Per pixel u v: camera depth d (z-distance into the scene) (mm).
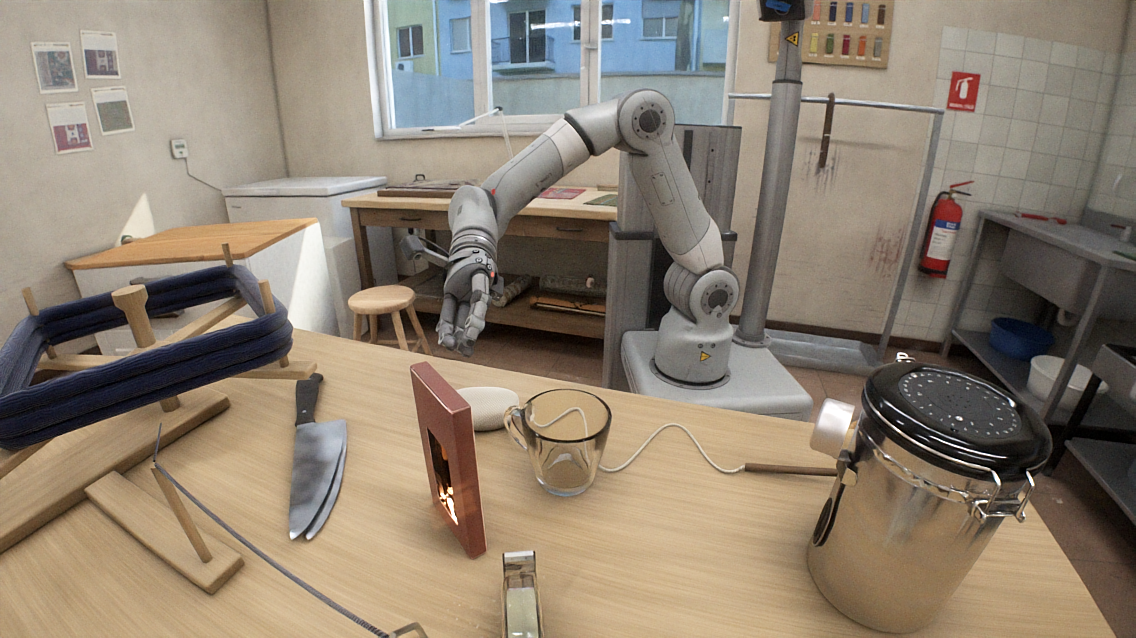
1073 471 1317
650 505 425
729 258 892
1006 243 1790
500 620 315
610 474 467
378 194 2373
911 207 2093
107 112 2107
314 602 320
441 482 426
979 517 209
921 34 1785
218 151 2855
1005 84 1710
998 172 1863
